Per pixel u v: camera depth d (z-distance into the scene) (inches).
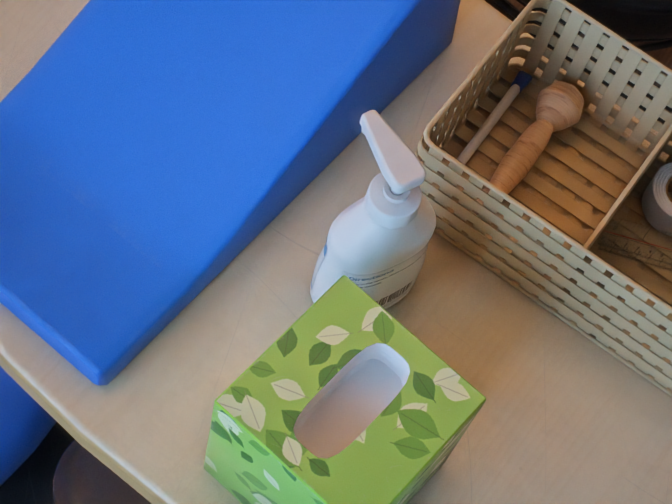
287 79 37.90
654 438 38.42
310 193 40.14
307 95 37.68
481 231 38.64
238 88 38.08
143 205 37.77
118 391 36.92
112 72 38.51
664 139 38.60
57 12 41.51
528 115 42.06
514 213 36.89
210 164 37.83
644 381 39.09
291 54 38.01
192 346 37.72
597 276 36.72
